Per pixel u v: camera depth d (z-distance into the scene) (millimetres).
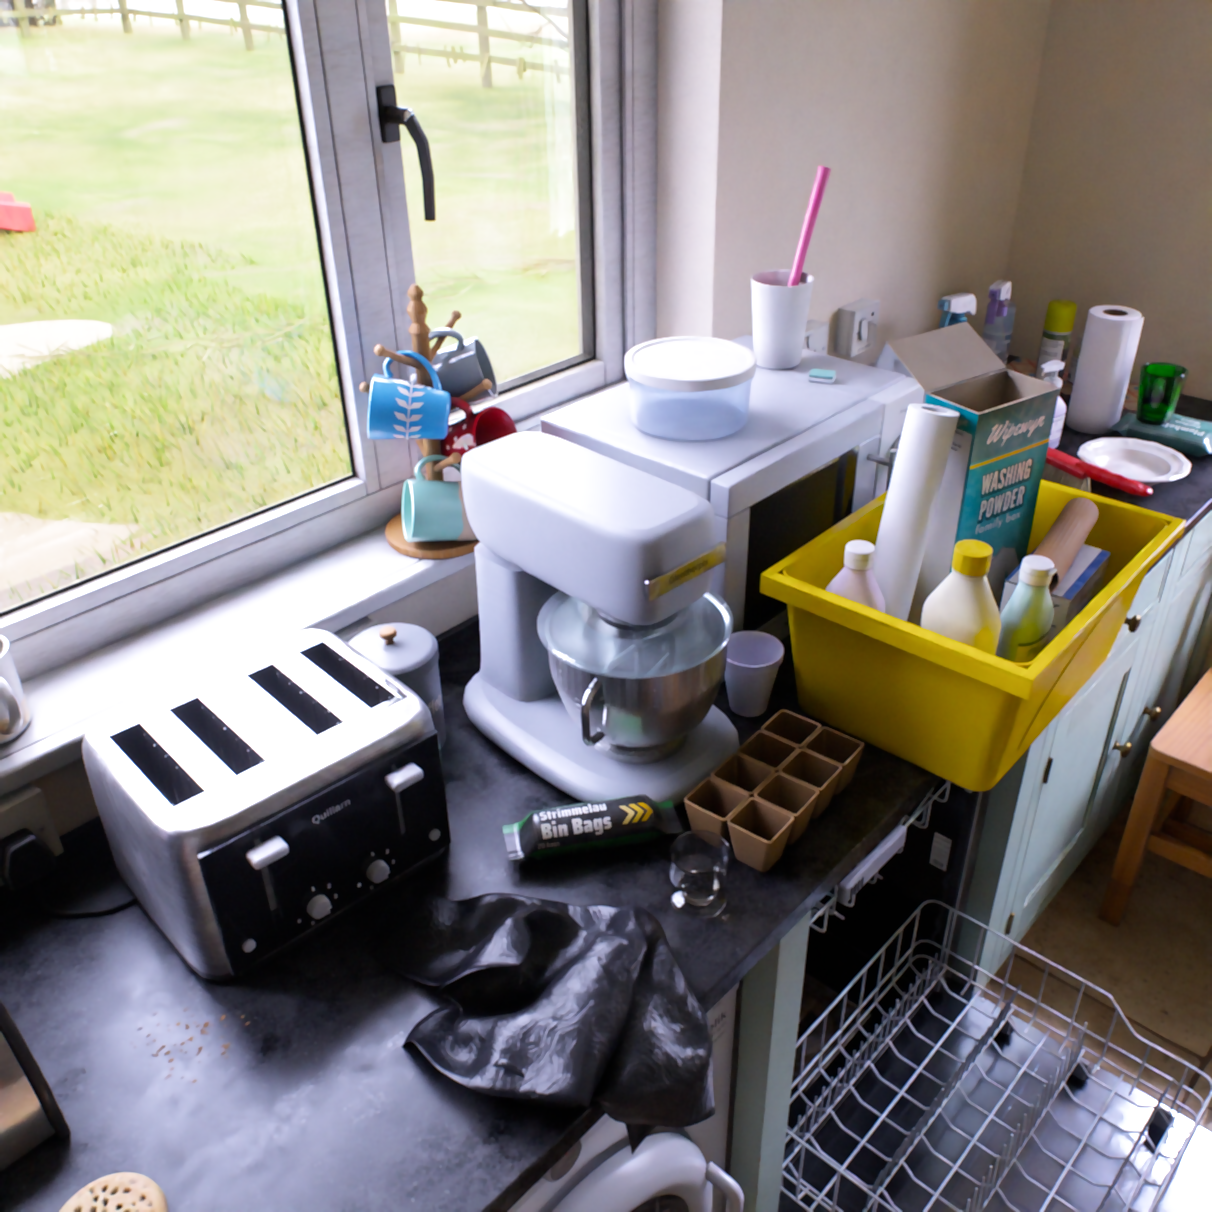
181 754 1073
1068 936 2274
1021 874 1929
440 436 1387
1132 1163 1621
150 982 1080
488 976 1061
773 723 1331
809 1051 1859
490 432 1487
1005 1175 1662
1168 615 2078
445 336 1421
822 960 2024
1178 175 2182
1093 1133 1716
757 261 1791
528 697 1394
